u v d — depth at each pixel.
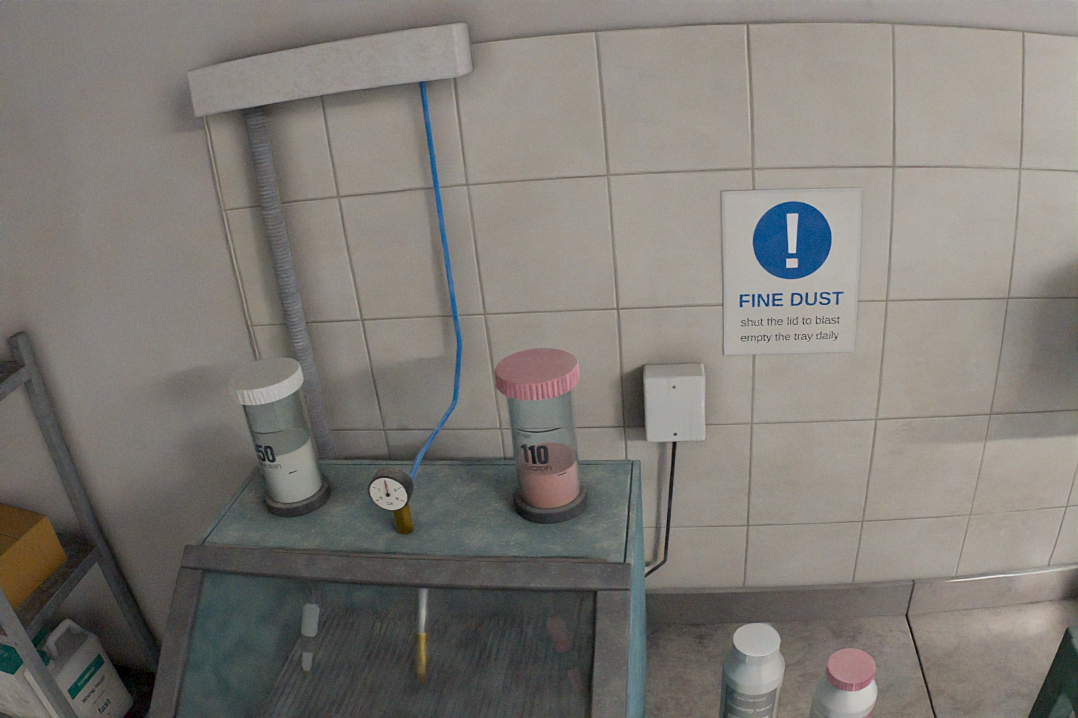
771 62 0.970
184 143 1.147
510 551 0.954
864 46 0.938
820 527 1.271
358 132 1.095
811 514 1.263
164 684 0.881
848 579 1.312
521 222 1.120
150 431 1.412
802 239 1.066
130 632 1.715
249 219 1.179
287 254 1.159
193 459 1.423
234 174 1.149
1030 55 0.894
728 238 1.083
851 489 1.231
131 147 1.161
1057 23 0.873
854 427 1.182
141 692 1.685
